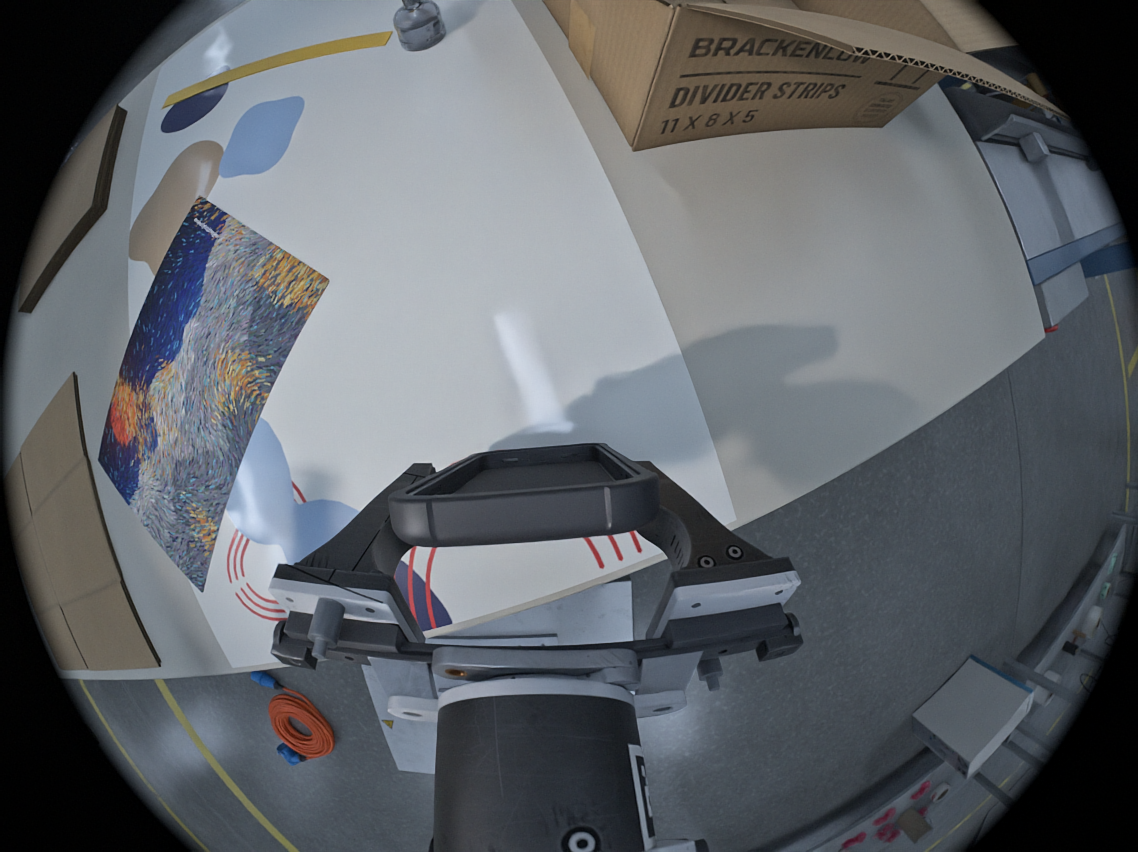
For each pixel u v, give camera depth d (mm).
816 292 277
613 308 268
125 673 244
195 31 888
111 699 937
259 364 254
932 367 285
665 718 1084
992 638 1183
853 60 172
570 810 63
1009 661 1168
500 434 266
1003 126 237
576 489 111
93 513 235
